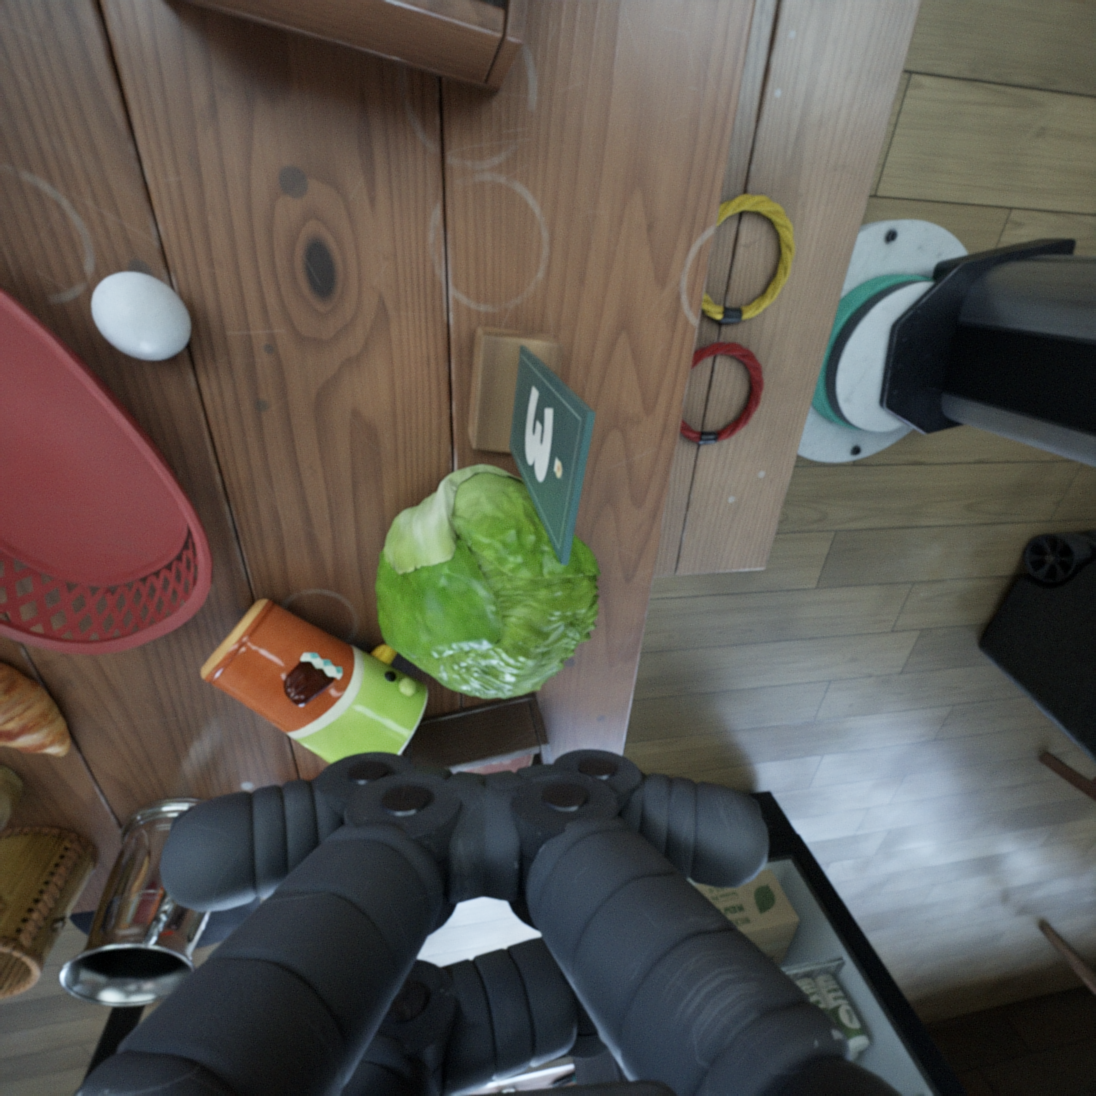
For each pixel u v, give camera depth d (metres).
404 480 0.389
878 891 2.601
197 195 0.290
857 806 2.173
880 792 2.152
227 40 0.263
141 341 0.284
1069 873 2.927
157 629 0.359
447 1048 0.089
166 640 0.417
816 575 1.512
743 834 0.088
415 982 0.096
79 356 0.315
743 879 0.088
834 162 0.605
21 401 0.318
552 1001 0.096
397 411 0.364
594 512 0.430
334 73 0.276
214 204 0.293
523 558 0.312
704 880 0.090
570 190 0.319
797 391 0.736
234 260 0.307
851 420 1.125
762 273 0.650
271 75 0.272
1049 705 1.571
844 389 1.087
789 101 0.569
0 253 0.287
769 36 0.539
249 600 0.413
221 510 0.375
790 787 2.016
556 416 0.235
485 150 0.303
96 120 0.268
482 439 0.345
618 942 0.064
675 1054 0.053
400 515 0.341
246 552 0.394
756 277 0.652
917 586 1.608
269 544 0.394
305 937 0.059
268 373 0.338
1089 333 0.835
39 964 0.434
